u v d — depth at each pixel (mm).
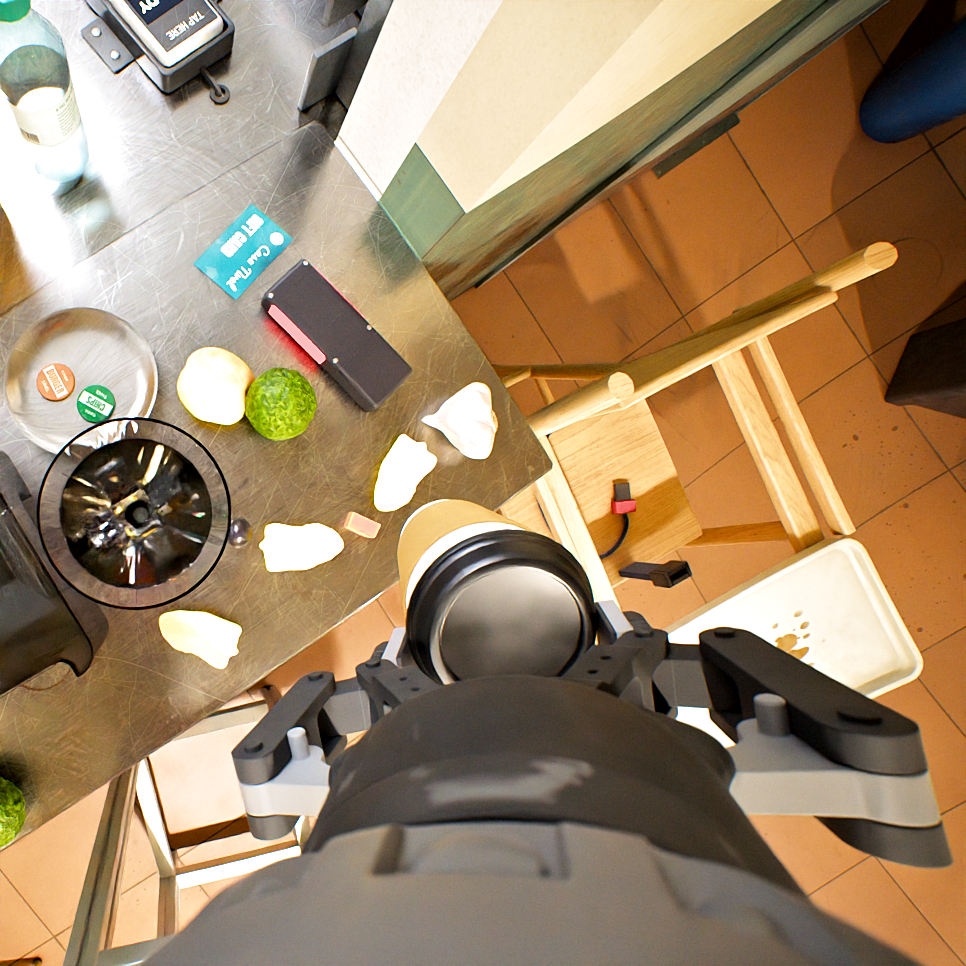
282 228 580
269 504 585
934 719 1655
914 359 1593
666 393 1596
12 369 553
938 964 1666
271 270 580
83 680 579
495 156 425
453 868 52
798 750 111
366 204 584
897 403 1615
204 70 597
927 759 1656
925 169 1620
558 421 735
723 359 833
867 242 1617
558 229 1506
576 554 801
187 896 1554
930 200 1622
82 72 600
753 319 741
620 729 86
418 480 585
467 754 83
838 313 1618
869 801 103
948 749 1658
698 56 486
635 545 1018
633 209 1581
